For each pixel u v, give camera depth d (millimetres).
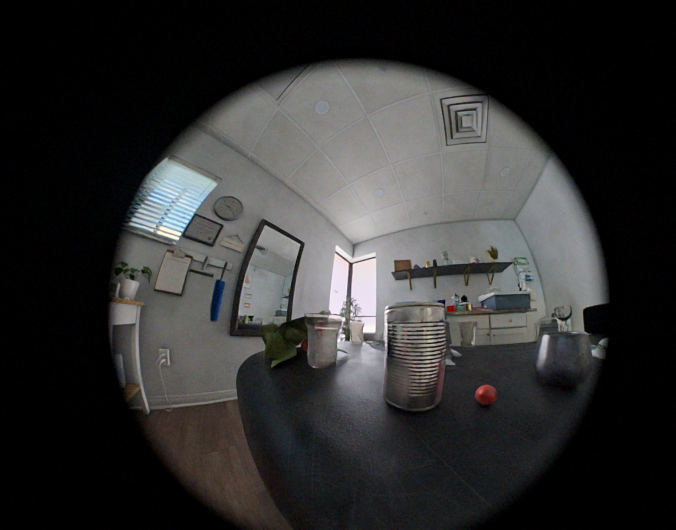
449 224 1416
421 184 931
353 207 1466
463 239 1291
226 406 422
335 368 208
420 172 772
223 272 559
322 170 839
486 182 515
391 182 995
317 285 1570
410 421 75
